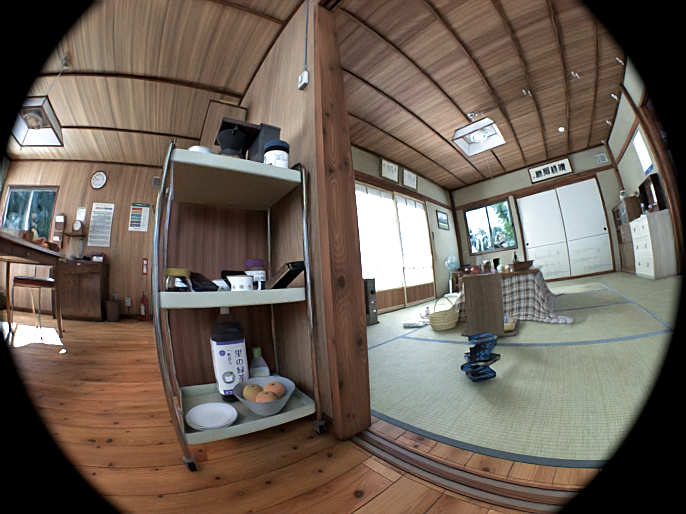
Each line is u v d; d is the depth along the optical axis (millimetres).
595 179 2304
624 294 961
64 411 258
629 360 321
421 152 3225
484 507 177
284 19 1116
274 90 1077
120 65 978
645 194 1107
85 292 1639
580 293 1595
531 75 1400
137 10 608
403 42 1368
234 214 827
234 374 573
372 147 3085
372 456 417
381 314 2765
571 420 283
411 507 233
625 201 1461
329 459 416
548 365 620
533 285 1377
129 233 2394
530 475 200
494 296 1160
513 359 800
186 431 359
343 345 552
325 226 591
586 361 500
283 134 885
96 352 857
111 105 1335
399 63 1606
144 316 2257
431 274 3756
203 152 465
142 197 2562
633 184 1438
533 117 2039
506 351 915
